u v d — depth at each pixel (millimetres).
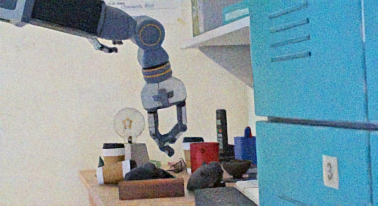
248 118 2802
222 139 2633
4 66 2644
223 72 2790
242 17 2038
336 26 795
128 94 2725
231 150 2637
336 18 794
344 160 793
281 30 965
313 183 884
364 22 730
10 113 2647
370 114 728
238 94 2800
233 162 2082
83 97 2695
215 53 2613
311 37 866
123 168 2155
